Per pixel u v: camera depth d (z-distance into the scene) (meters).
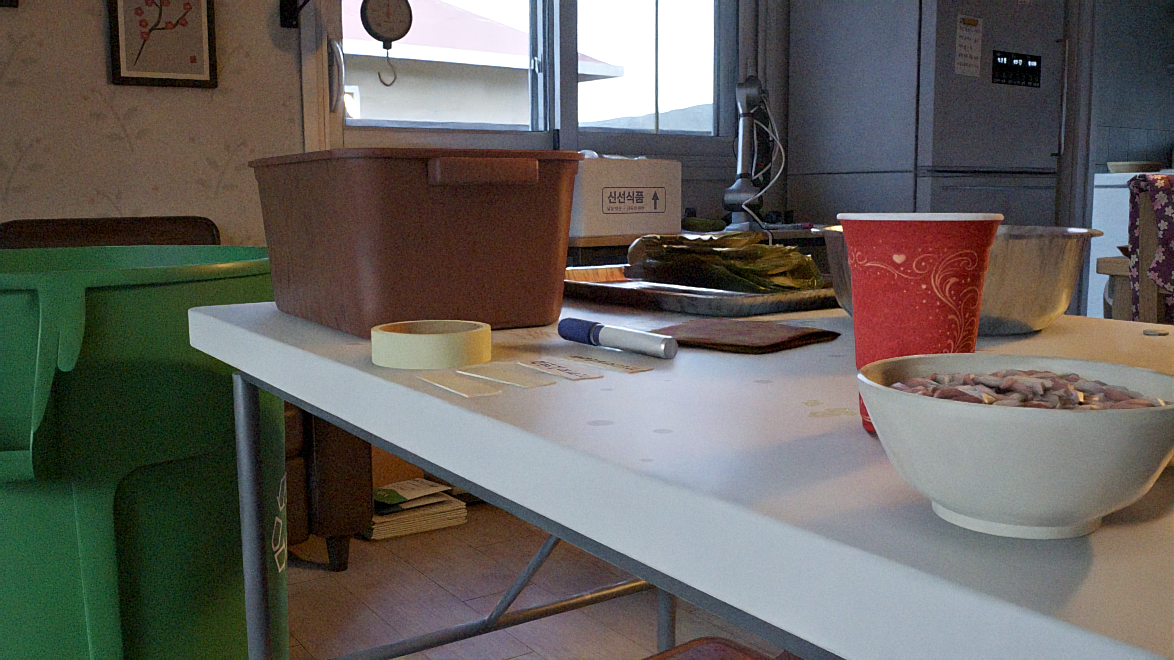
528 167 0.880
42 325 1.112
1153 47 5.508
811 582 0.369
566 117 3.491
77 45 2.622
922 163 3.495
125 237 2.493
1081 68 3.815
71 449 1.161
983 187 3.561
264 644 1.167
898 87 3.551
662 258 1.208
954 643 0.319
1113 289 2.028
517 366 0.732
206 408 1.257
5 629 1.187
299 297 0.998
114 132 2.695
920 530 0.370
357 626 2.066
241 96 2.868
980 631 0.311
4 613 1.183
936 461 0.354
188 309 1.223
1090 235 0.832
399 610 2.146
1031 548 0.350
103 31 2.652
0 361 1.124
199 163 2.825
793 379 0.673
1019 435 0.330
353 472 2.291
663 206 2.998
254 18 2.864
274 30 2.899
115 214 2.718
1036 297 0.838
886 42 3.577
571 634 2.024
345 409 0.745
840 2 3.732
